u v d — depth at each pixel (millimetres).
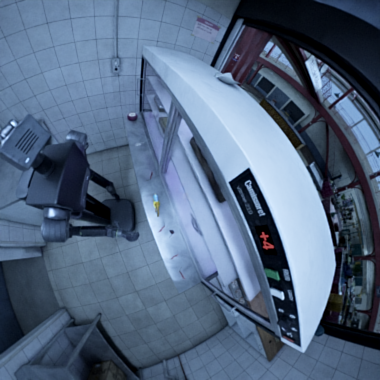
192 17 398
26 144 109
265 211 194
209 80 357
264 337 492
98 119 1122
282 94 9020
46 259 782
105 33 325
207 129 281
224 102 285
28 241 576
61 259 892
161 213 905
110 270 1114
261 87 10837
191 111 314
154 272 1291
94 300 866
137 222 1464
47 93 451
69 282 823
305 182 302
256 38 1744
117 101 1046
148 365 597
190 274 793
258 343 546
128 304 1005
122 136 1608
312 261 178
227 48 726
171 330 991
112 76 740
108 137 1479
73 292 790
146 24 385
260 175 197
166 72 362
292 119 9436
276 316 176
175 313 1126
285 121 3771
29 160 125
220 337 990
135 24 355
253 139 245
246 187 224
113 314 873
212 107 241
